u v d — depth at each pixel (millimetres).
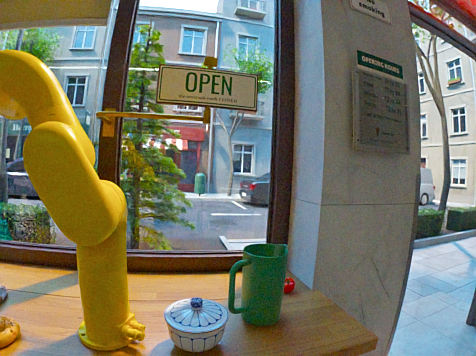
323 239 691
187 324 386
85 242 318
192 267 797
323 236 690
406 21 758
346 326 487
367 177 719
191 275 767
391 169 744
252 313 505
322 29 668
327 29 672
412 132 766
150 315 515
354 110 661
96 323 382
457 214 4346
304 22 773
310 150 751
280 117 847
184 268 791
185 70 635
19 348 312
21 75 315
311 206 732
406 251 782
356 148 705
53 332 385
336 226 699
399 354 1255
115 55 714
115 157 731
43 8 615
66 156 304
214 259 813
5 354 285
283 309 577
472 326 1352
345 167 698
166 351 399
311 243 718
